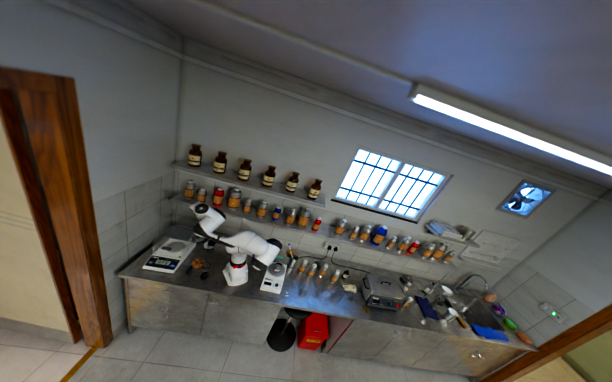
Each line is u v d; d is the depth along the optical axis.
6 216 0.926
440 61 0.430
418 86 0.613
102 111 0.863
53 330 1.354
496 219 1.794
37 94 0.684
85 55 0.735
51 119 0.722
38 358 1.318
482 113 0.651
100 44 0.769
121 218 1.183
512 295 2.030
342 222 1.634
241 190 1.632
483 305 2.023
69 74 0.709
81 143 0.820
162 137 1.282
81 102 0.775
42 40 0.615
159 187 1.431
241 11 0.517
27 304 1.236
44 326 1.340
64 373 1.293
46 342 1.395
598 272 1.568
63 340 1.407
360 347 1.705
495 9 0.248
